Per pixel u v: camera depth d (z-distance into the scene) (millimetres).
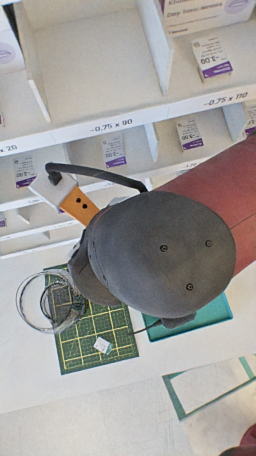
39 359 956
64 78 345
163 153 490
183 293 211
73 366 945
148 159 488
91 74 345
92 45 353
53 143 345
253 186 230
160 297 212
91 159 492
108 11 360
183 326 959
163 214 215
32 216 637
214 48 336
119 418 1730
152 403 1740
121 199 418
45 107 314
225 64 331
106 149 484
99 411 1741
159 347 951
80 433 1721
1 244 787
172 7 314
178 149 490
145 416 1728
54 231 789
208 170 243
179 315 227
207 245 211
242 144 258
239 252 229
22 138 324
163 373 935
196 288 213
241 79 337
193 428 956
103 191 644
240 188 229
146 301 219
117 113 334
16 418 1748
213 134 493
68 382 939
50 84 344
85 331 965
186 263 207
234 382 1748
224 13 335
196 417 963
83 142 498
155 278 207
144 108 325
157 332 958
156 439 1701
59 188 343
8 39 307
